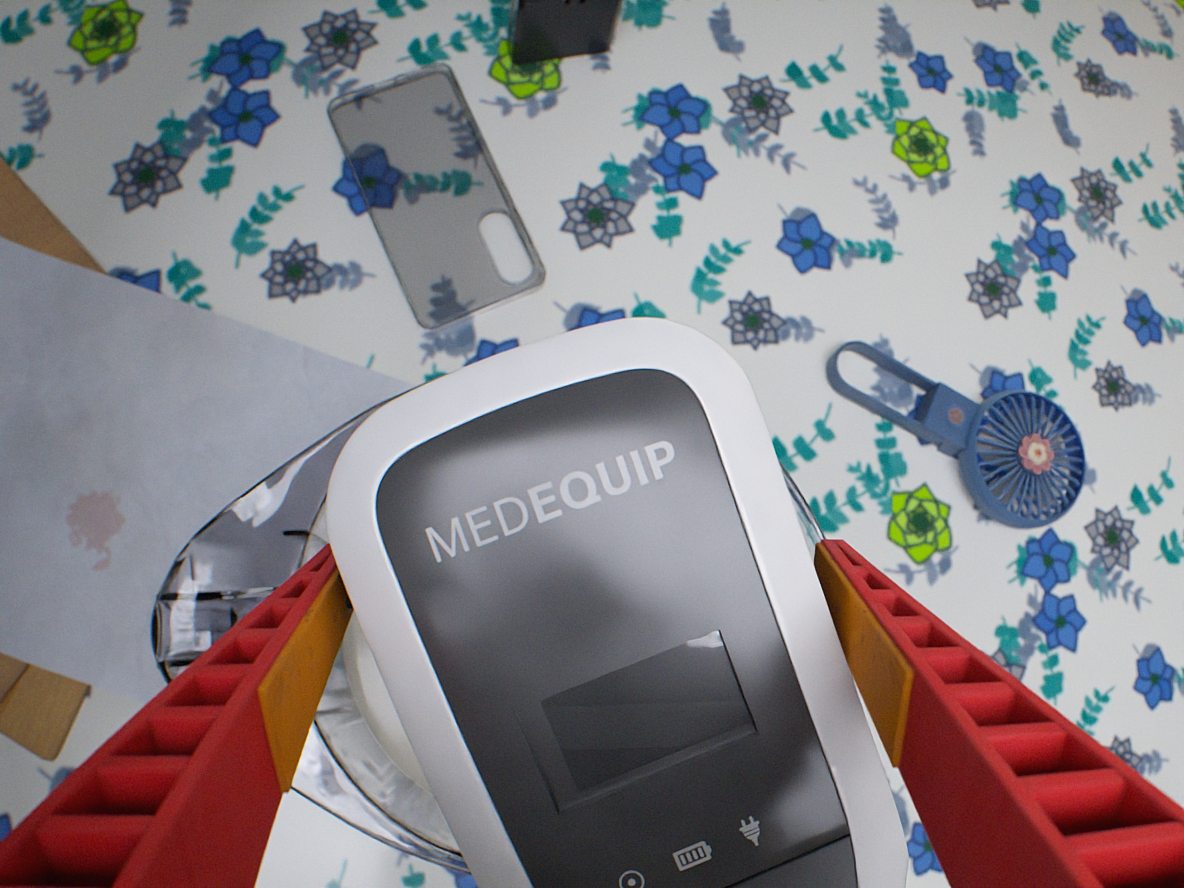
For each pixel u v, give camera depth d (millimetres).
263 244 441
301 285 450
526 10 454
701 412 125
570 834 126
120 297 399
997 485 590
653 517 125
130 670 401
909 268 608
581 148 520
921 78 624
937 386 586
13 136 373
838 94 595
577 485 121
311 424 448
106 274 396
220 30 427
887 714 122
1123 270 687
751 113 568
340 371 457
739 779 133
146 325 406
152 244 413
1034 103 665
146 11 406
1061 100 677
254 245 438
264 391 435
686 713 131
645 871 130
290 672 101
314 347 452
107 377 395
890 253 603
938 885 587
